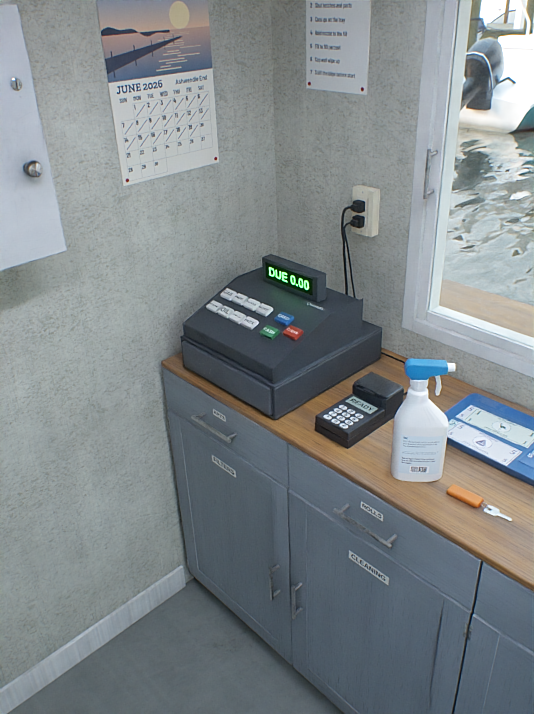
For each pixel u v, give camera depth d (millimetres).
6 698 1883
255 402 1566
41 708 1916
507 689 1262
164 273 1756
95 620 2045
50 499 1757
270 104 1805
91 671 2014
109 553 1984
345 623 1611
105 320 1678
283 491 1589
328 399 1620
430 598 1327
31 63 1333
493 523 1238
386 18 1462
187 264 1800
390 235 1682
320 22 1592
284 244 1995
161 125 1588
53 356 1609
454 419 1522
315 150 1762
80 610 1983
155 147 1598
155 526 2085
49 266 1518
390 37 1473
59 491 1768
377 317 1823
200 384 1703
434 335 1698
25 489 1690
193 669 2008
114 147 1526
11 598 1783
